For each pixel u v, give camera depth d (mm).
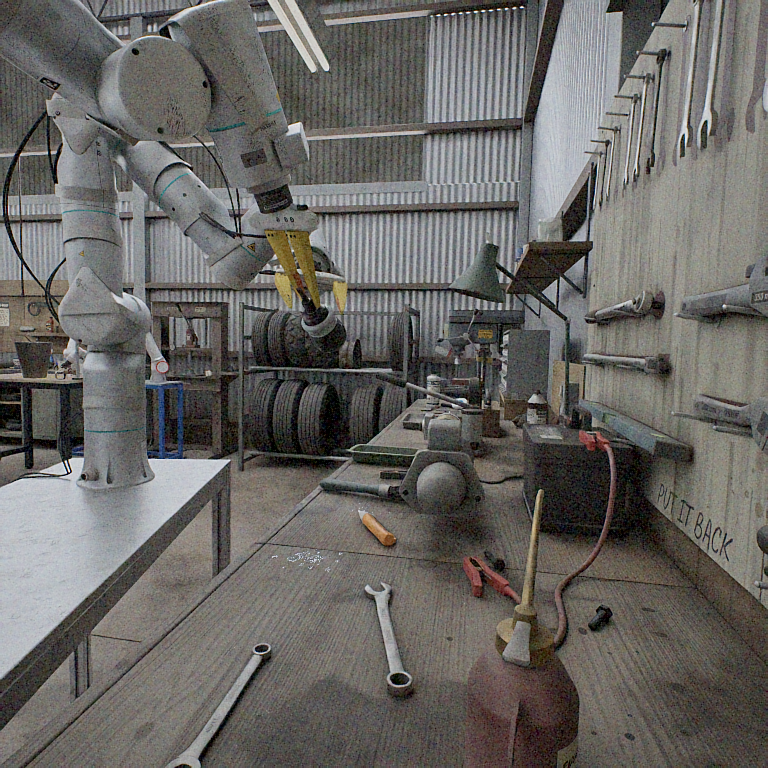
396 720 468
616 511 928
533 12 4923
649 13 1355
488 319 3596
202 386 5402
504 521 1007
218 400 5387
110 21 5864
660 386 885
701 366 725
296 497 4132
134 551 773
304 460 5423
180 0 5770
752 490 580
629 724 470
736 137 649
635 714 483
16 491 1052
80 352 4572
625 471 920
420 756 428
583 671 546
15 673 500
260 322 4974
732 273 646
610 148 1306
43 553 756
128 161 1052
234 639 589
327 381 5751
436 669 543
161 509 963
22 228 6380
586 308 2170
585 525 939
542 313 3717
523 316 3578
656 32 980
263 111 614
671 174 871
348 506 1076
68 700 1770
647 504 963
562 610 655
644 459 953
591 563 767
